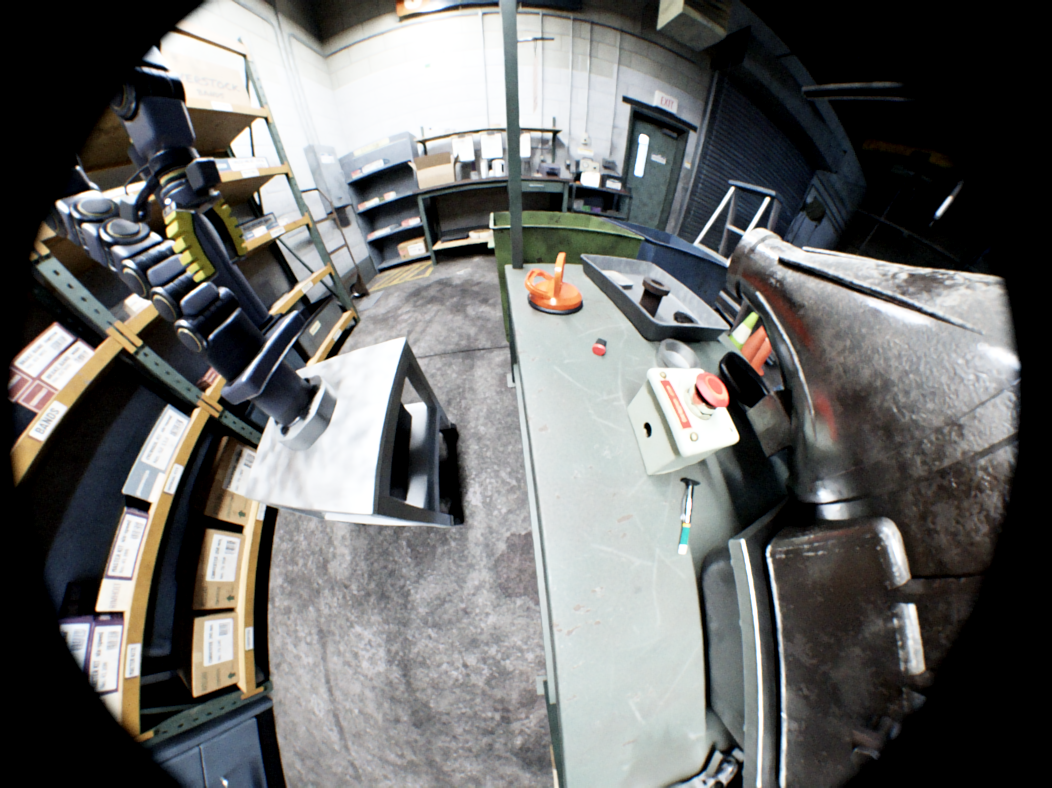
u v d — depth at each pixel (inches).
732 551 3.24
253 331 6.07
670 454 6.25
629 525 6.70
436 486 20.07
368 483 9.84
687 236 77.42
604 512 7.11
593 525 6.87
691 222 69.24
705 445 5.27
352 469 10.27
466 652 14.33
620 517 6.92
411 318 52.30
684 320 13.67
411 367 18.71
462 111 33.20
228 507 12.44
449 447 30.69
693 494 6.65
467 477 28.07
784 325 3.19
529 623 16.84
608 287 15.39
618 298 14.48
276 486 9.01
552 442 8.92
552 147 49.05
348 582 18.01
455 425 30.74
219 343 4.01
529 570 20.91
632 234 22.73
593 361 11.60
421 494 18.59
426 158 39.24
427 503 18.13
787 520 2.79
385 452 11.97
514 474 28.20
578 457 8.48
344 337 51.14
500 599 18.80
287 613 11.93
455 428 30.45
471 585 19.81
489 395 35.92
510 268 20.21
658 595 4.88
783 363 3.63
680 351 11.45
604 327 13.55
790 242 49.64
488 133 39.33
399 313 54.89
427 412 24.03
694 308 14.87
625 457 8.32
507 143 9.13
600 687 2.97
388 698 8.20
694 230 73.03
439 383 37.91
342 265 57.70
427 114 31.49
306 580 16.46
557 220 34.27
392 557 21.19
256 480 8.97
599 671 3.42
